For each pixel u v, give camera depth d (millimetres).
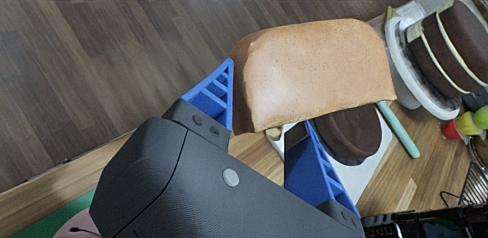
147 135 81
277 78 166
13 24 1166
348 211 143
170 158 77
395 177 563
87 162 274
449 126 758
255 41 164
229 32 1865
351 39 190
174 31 1616
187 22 1696
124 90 1320
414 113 726
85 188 265
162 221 75
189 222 72
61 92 1167
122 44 1404
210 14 1831
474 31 597
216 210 77
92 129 1179
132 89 1344
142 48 1458
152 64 1455
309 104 174
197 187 77
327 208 138
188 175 77
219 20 1856
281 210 95
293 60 171
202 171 81
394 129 619
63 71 1202
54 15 1272
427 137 714
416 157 618
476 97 958
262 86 162
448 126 760
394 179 559
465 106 972
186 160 80
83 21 1337
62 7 1307
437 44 595
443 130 774
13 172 985
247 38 173
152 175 75
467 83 600
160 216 75
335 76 183
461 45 565
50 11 1269
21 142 1029
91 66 1277
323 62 180
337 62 184
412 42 637
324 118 450
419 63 624
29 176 1005
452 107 651
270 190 98
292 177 170
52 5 1284
